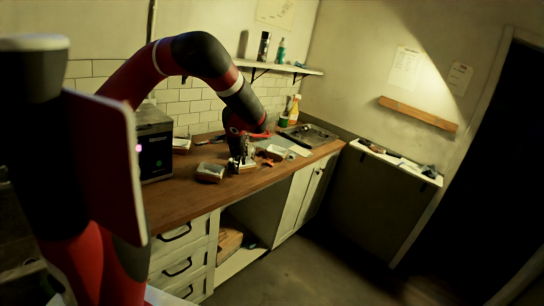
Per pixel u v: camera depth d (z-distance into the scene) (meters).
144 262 0.308
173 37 0.483
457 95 1.276
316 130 1.997
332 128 1.947
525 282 1.061
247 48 1.424
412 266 1.849
